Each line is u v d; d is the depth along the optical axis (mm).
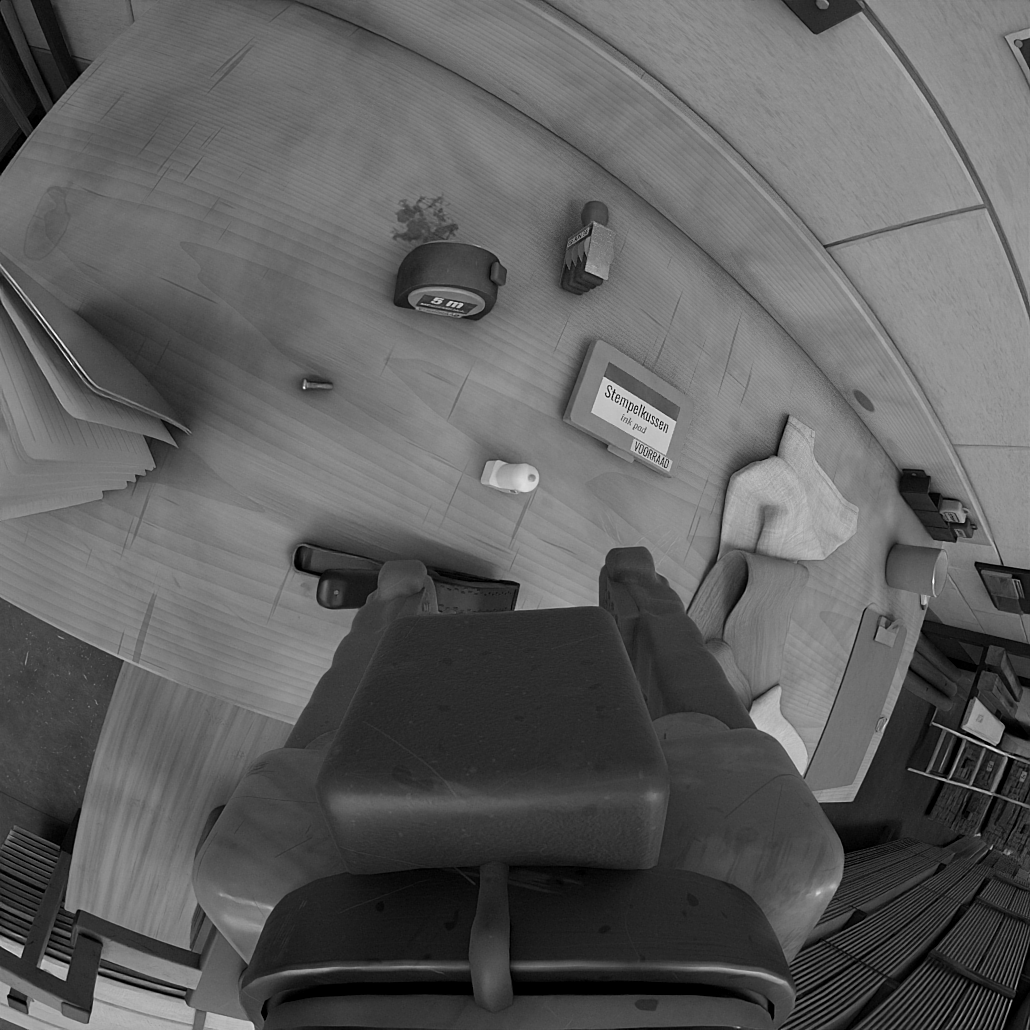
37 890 659
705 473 518
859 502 665
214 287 313
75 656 952
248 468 340
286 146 316
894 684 806
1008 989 780
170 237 291
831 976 1142
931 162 264
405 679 54
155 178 275
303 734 96
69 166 237
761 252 452
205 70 270
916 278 396
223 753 498
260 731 516
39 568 273
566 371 439
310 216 335
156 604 317
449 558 411
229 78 281
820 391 601
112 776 437
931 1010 827
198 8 247
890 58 200
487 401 412
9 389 119
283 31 289
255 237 320
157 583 317
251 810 58
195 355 314
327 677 118
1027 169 200
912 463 673
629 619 139
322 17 300
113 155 254
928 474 673
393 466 386
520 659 58
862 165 313
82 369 128
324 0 282
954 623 1510
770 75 276
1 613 849
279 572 357
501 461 401
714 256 495
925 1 138
